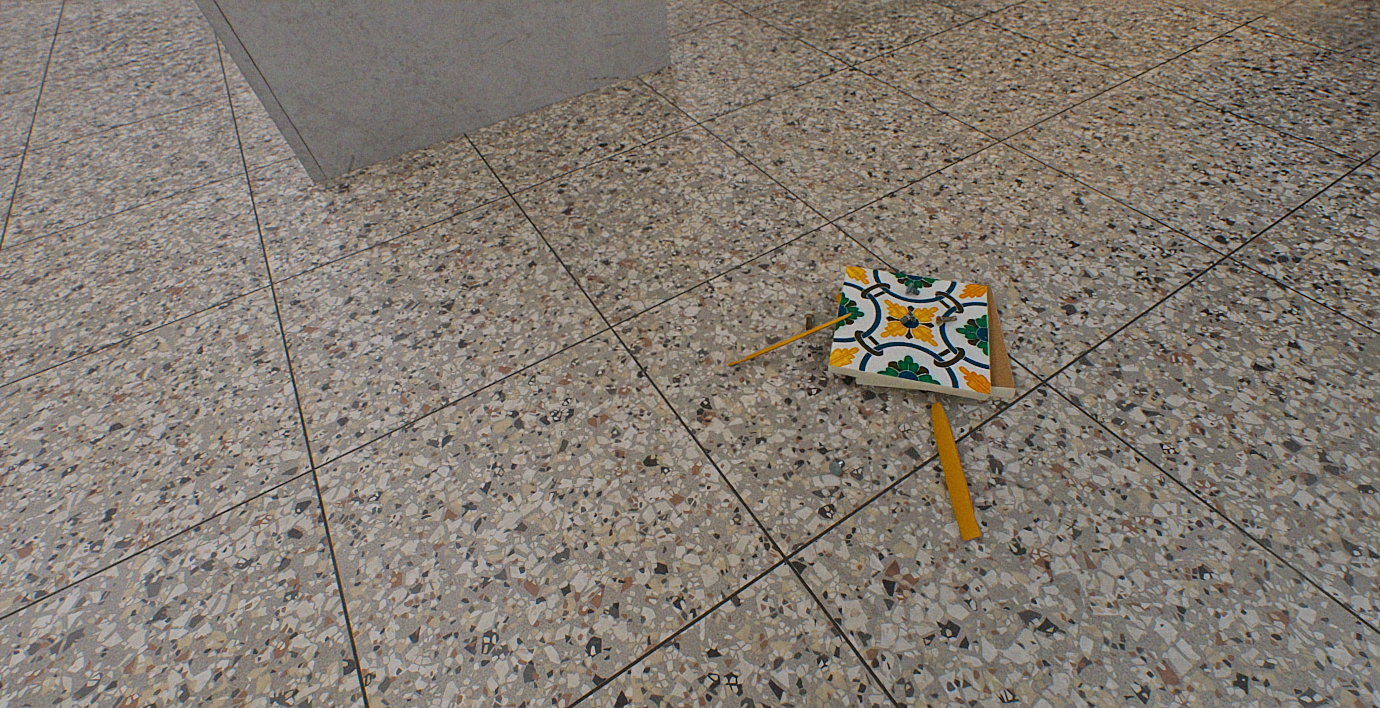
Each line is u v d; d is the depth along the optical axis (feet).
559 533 1.534
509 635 1.378
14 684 1.369
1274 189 2.279
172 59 3.723
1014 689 1.251
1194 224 2.174
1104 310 1.927
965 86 2.935
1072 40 3.195
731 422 1.726
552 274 2.194
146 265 2.367
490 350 1.964
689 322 1.996
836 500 1.550
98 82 3.557
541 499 1.600
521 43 2.783
